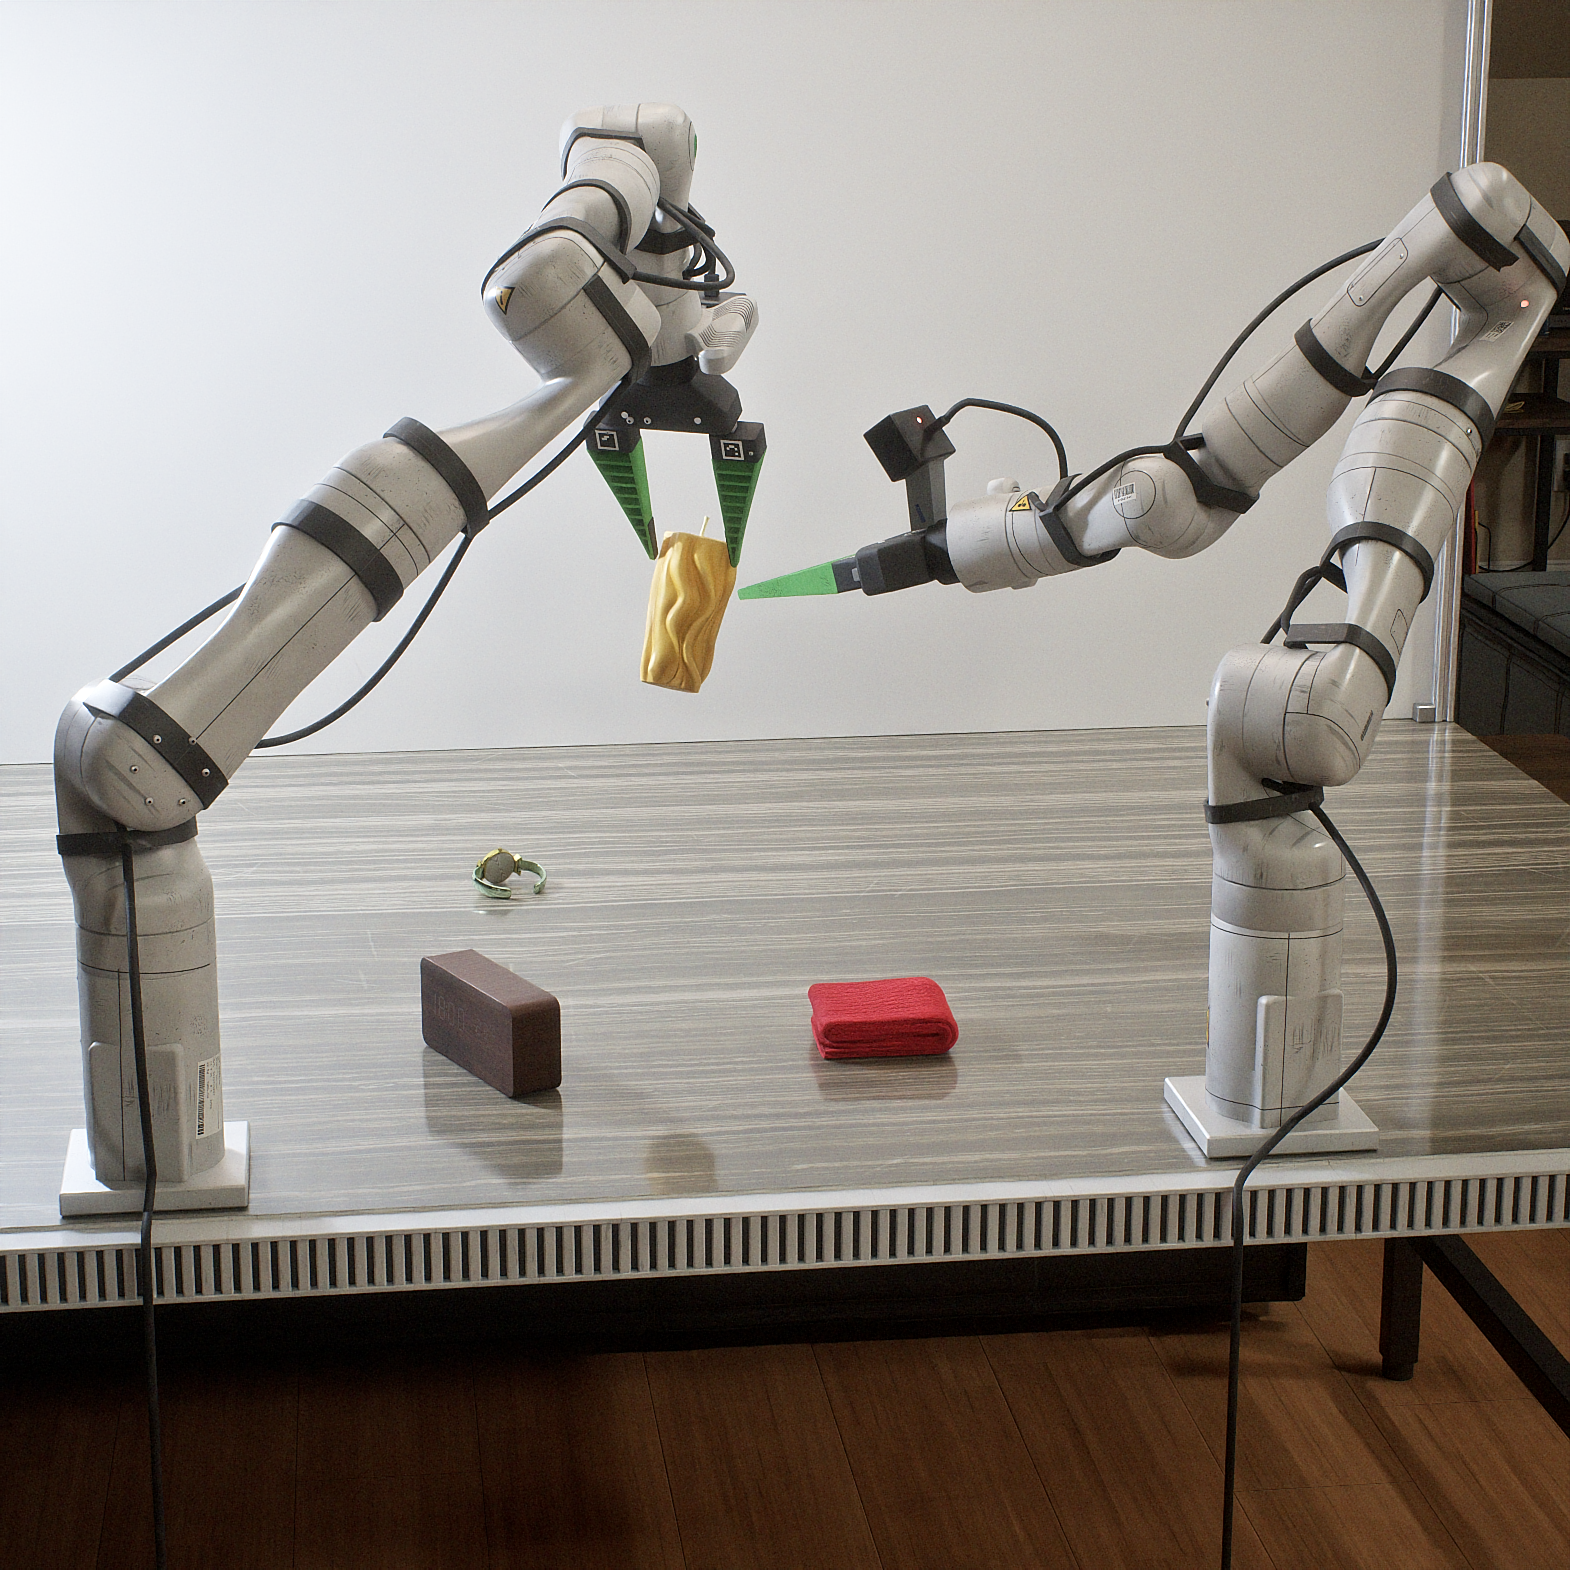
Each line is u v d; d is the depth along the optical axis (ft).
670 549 9.148
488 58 10.673
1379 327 8.119
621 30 10.707
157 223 10.662
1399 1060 8.259
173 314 10.741
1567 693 18.045
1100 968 8.963
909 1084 8.089
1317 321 8.191
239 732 7.151
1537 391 24.439
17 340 10.695
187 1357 12.072
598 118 8.310
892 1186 7.478
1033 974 8.912
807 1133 7.769
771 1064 8.226
